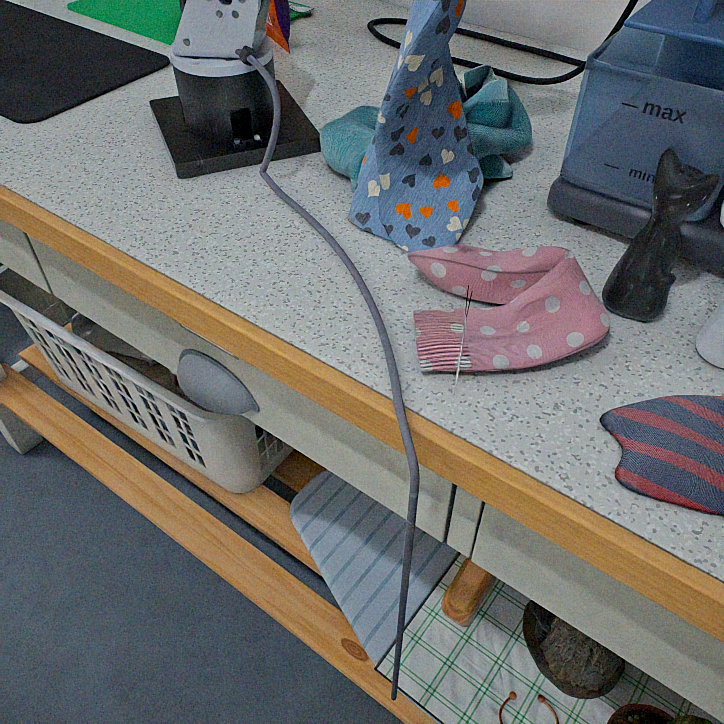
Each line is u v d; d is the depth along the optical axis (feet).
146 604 4.073
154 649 3.886
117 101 2.384
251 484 3.759
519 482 1.249
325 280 1.673
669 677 1.480
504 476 1.260
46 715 3.648
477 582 2.874
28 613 4.042
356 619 3.008
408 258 1.610
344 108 2.343
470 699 2.770
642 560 1.149
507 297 1.567
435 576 3.149
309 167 2.062
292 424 1.889
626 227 1.716
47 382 5.365
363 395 1.403
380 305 1.605
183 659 3.845
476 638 2.944
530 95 2.406
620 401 1.388
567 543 1.252
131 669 3.809
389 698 3.038
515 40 2.766
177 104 2.251
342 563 3.197
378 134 1.583
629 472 1.241
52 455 4.859
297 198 1.939
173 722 3.617
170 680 3.766
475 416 1.361
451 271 1.540
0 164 2.076
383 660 2.879
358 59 2.641
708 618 1.133
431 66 1.398
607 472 1.264
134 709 3.664
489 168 1.940
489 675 2.836
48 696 3.715
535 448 1.304
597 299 1.471
